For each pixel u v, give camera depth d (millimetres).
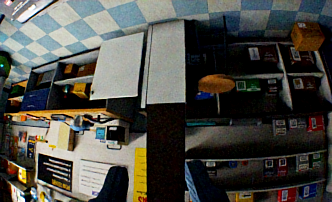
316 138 1379
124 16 1459
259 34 1568
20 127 2885
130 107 2060
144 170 1873
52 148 2279
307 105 1503
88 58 2051
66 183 2123
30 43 1729
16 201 2054
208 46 1735
